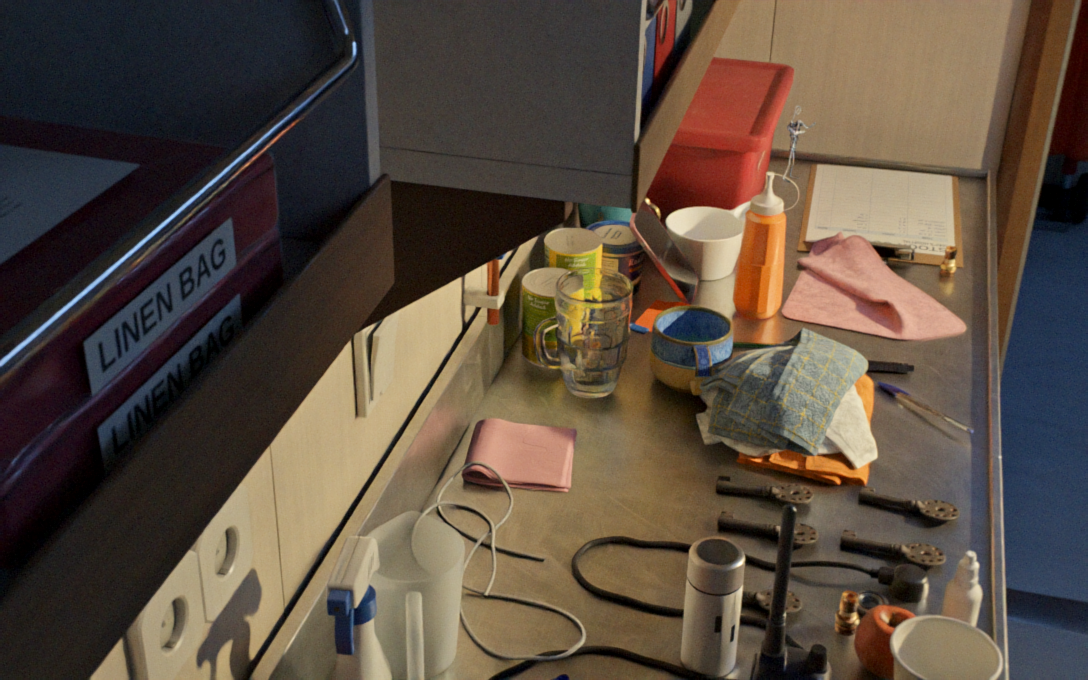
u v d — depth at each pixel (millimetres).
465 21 859
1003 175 2421
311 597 1279
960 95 2390
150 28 627
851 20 2376
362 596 1156
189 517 496
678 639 1387
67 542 421
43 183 541
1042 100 2349
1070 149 4165
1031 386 3581
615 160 877
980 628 1409
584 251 1879
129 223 521
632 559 1491
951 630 1274
